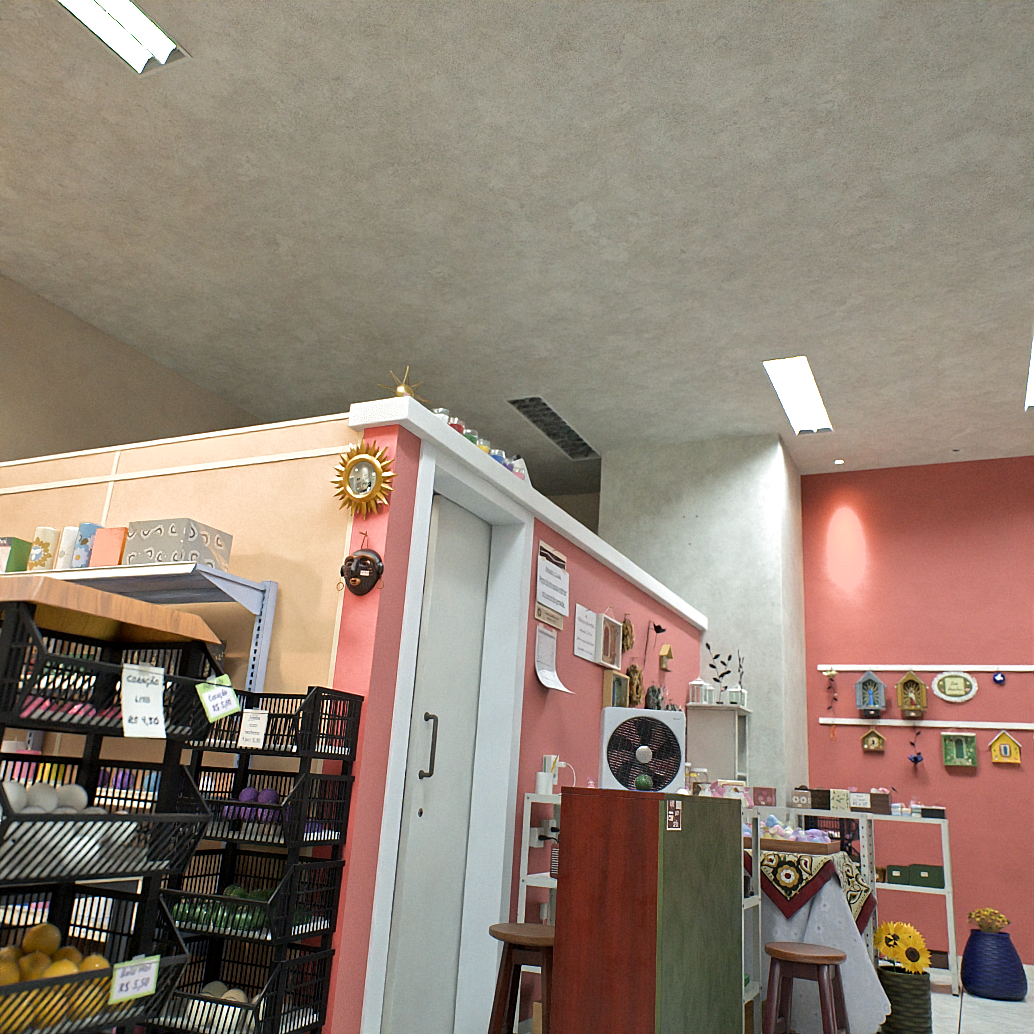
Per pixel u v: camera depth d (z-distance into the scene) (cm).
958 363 532.0
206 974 263.0
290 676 292.2
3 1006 136.4
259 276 489.2
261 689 293.5
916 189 386.4
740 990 302.6
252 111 367.0
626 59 328.4
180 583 299.2
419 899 319.6
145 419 588.8
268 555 311.4
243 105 364.0
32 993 145.5
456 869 343.6
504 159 385.1
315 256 466.7
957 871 603.5
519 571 375.9
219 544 300.6
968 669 633.8
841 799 413.0
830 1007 307.1
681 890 250.8
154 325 551.9
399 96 353.6
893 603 669.5
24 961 149.9
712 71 331.2
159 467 348.7
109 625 185.3
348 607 288.3
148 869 157.5
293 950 262.9
